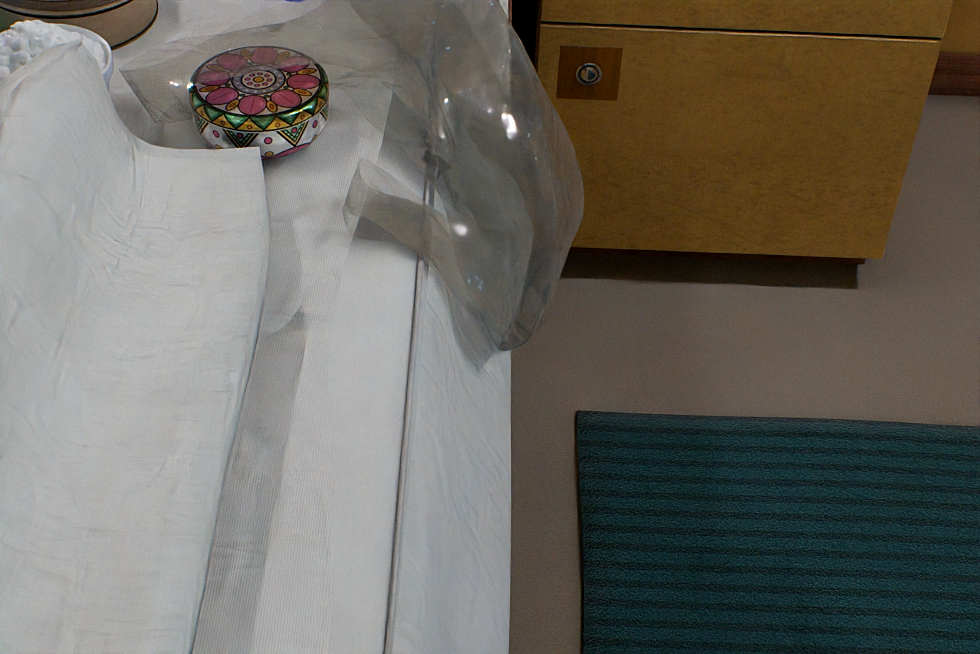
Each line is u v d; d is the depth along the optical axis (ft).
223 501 2.433
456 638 2.584
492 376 3.279
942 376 5.723
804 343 5.836
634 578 4.902
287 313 2.782
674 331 5.861
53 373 2.314
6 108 2.521
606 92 5.410
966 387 5.682
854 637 4.767
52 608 2.057
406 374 2.720
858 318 5.958
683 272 6.134
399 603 2.365
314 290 2.837
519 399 5.549
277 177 3.093
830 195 5.709
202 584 2.187
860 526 5.109
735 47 5.275
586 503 5.139
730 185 5.685
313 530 2.404
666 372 5.685
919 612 4.850
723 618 4.794
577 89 5.404
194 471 2.264
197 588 2.151
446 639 2.529
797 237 5.850
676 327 5.879
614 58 5.313
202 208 2.766
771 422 5.462
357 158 3.164
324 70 3.171
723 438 5.393
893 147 5.553
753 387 5.641
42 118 2.532
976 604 4.877
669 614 4.798
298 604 2.292
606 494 5.173
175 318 2.519
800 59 5.304
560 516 5.131
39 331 2.319
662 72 5.351
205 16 3.566
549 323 5.870
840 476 5.274
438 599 2.507
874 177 5.647
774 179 5.662
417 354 2.790
